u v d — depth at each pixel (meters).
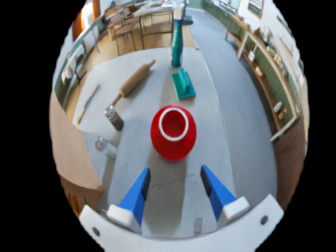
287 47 0.444
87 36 1.484
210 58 1.722
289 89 0.600
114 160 0.237
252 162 0.958
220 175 0.245
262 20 0.952
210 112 0.327
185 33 2.155
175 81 0.352
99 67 0.414
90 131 0.259
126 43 1.905
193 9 3.889
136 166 0.241
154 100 0.331
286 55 0.618
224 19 2.580
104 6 1.718
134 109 0.312
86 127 0.262
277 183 0.741
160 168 0.246
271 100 1.149
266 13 0.664
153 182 0.229
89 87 0.348
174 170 0.247
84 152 0.197
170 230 0.173
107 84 0.355
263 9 0.682
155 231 0.166
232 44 2.276
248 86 1.530
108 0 1.739
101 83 0.358
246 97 1.398
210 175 0.085
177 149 0.182
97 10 1.341
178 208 0.204
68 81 1.086
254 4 0.884
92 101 0.314
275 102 1.155
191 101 0.339
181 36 0.316
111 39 2.117
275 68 0.842
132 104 0.319
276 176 0.809
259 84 1.644
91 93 0.316
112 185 0.204
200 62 0.438
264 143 1.069
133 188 0.067
